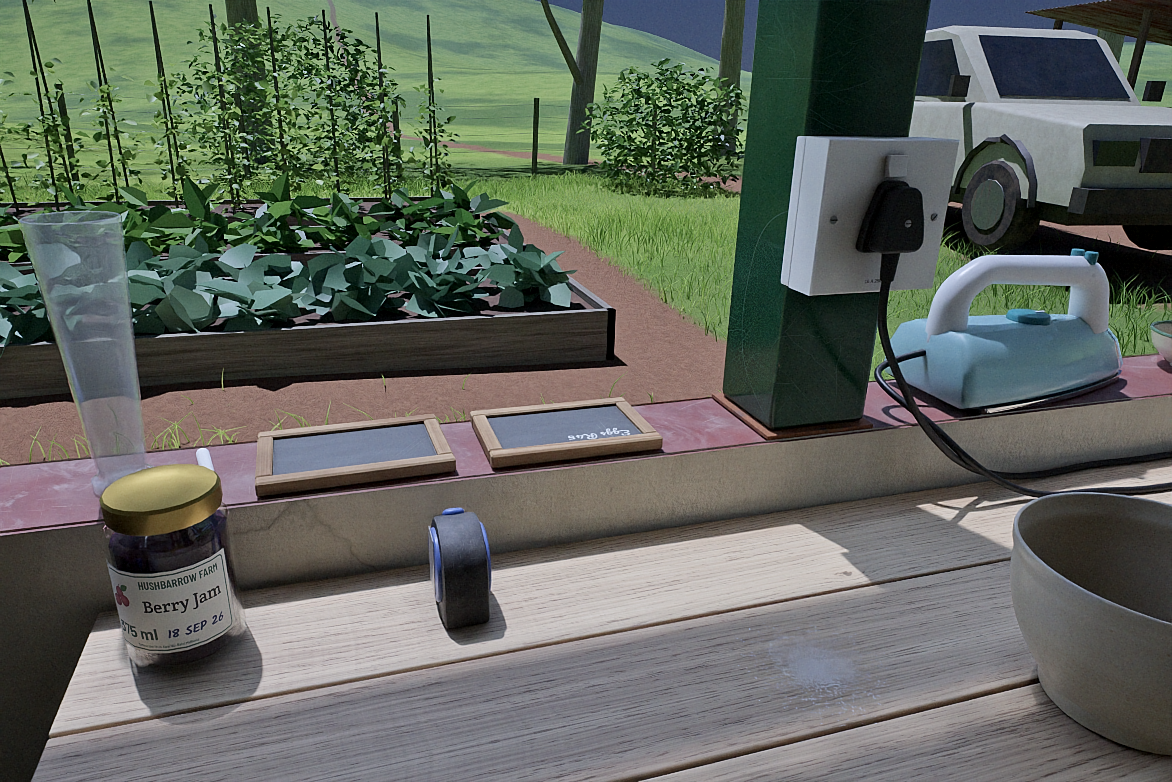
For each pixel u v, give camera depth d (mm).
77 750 444
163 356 3152
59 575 552
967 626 567
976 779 439
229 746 449
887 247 587
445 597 538
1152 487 769
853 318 688
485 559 544
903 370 822
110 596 568
